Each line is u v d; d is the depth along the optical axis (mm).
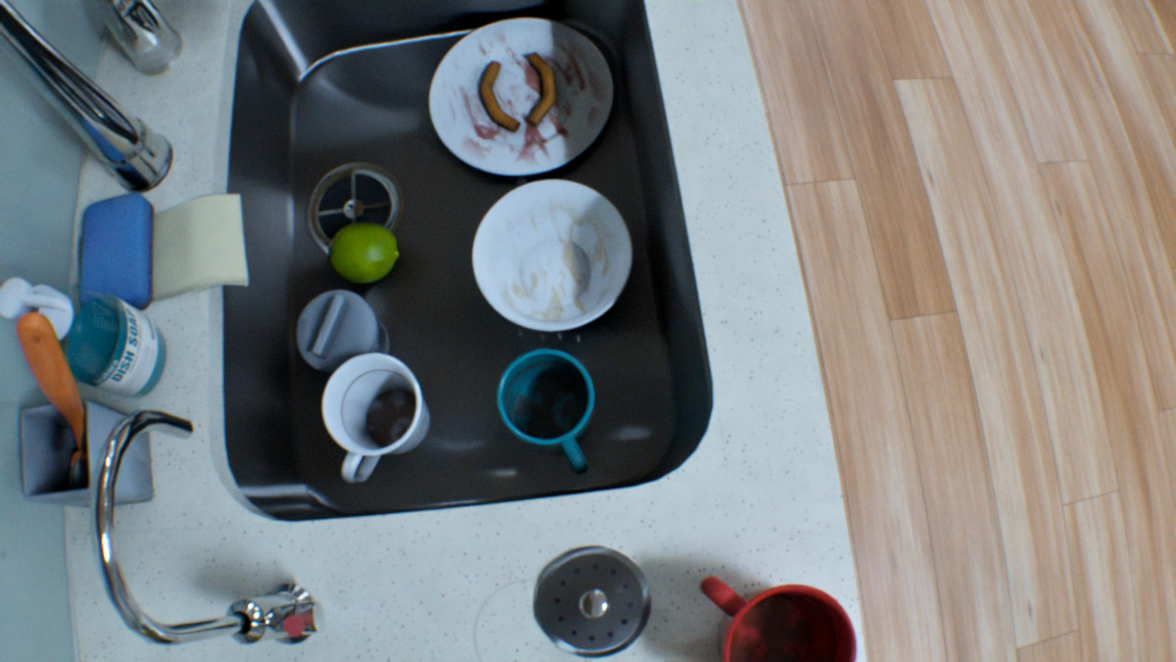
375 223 788
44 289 469
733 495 587
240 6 729
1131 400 1475
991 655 1340
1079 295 1539
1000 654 1339
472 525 580
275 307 772
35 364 412
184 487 584
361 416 751
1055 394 1480
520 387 760
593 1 860
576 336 796
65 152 634
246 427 672
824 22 1716
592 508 584
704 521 581
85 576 561
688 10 705
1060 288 1543
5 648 452
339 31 861
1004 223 1583
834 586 567
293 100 869
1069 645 1338
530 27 880
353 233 764
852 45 1700
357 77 879
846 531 579
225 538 574
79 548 567
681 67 687
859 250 1563
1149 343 1510
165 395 605
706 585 506
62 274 621
